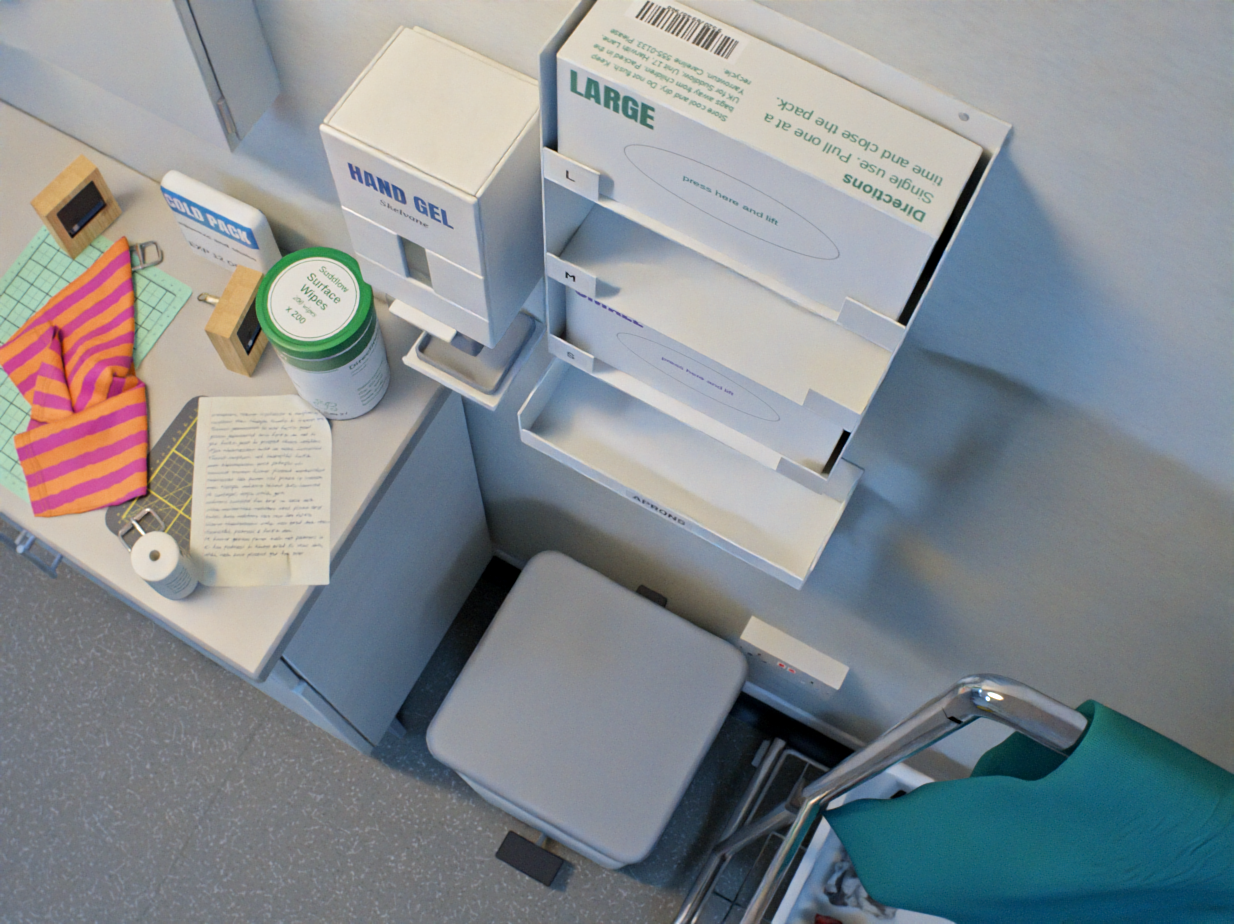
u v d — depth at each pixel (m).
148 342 1.405
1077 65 0.634
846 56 0.719
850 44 0.713
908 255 0.723
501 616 1.619
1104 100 0.645
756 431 1.055
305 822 2.096
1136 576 1.079
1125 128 0.653
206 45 0.973
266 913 2.037
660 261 0.977
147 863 2.054
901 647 1.553
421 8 0.899
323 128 0.878
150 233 1.458
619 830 1.529
